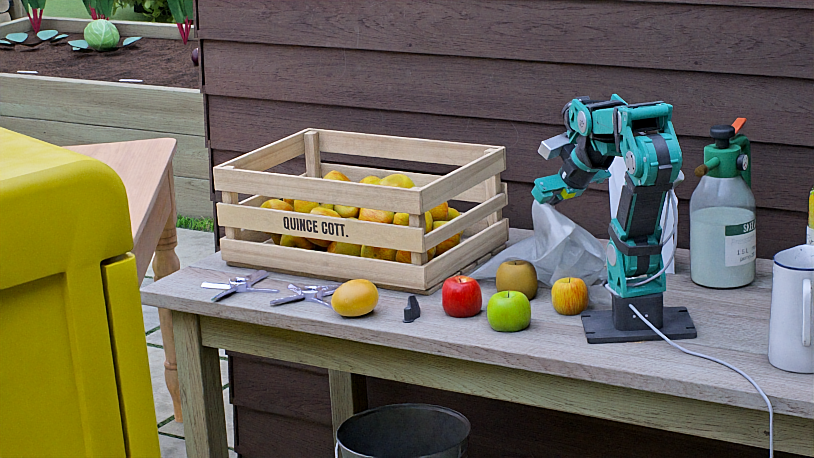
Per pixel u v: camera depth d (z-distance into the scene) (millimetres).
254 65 3708
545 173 3393
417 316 2969
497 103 3407
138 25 7712
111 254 2162
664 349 2763
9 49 7618
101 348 2180
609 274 2848
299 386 3902
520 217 3455
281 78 3677
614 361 2727
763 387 2592
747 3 3067
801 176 3112
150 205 3924
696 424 2693
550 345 2809
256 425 4007
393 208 3048
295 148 3456
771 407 2544
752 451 3322
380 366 2999
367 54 3546
